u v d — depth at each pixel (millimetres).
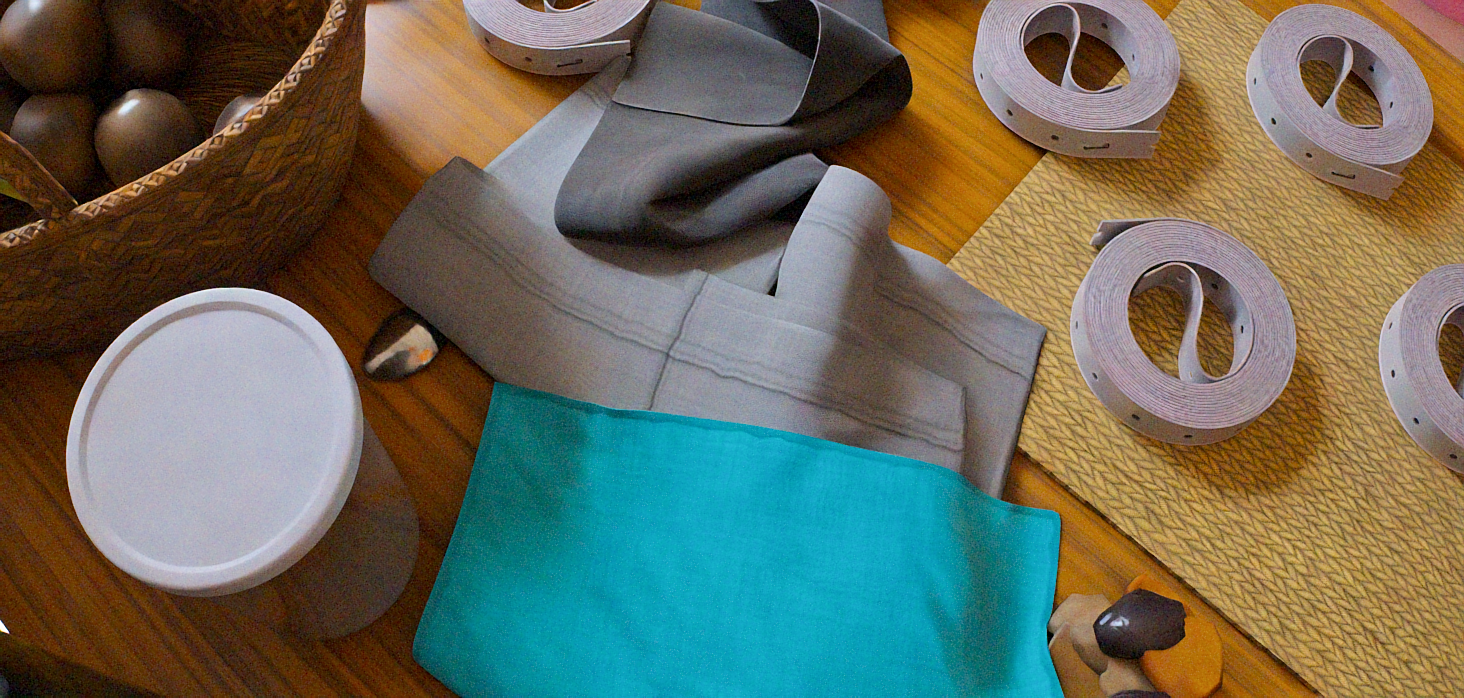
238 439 339
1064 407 466
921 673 400
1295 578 439
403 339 468
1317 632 431
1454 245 499
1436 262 495
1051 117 496
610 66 522
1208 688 401
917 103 525
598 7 520
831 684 395
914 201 506
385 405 468
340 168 473
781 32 530
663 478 438
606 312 471
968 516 425
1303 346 478
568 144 510
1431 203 507
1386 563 441
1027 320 477
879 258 455
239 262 452
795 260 442
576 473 452
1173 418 444
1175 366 473
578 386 463
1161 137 516
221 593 326
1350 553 443
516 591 435
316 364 348
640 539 434
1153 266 470
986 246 493
